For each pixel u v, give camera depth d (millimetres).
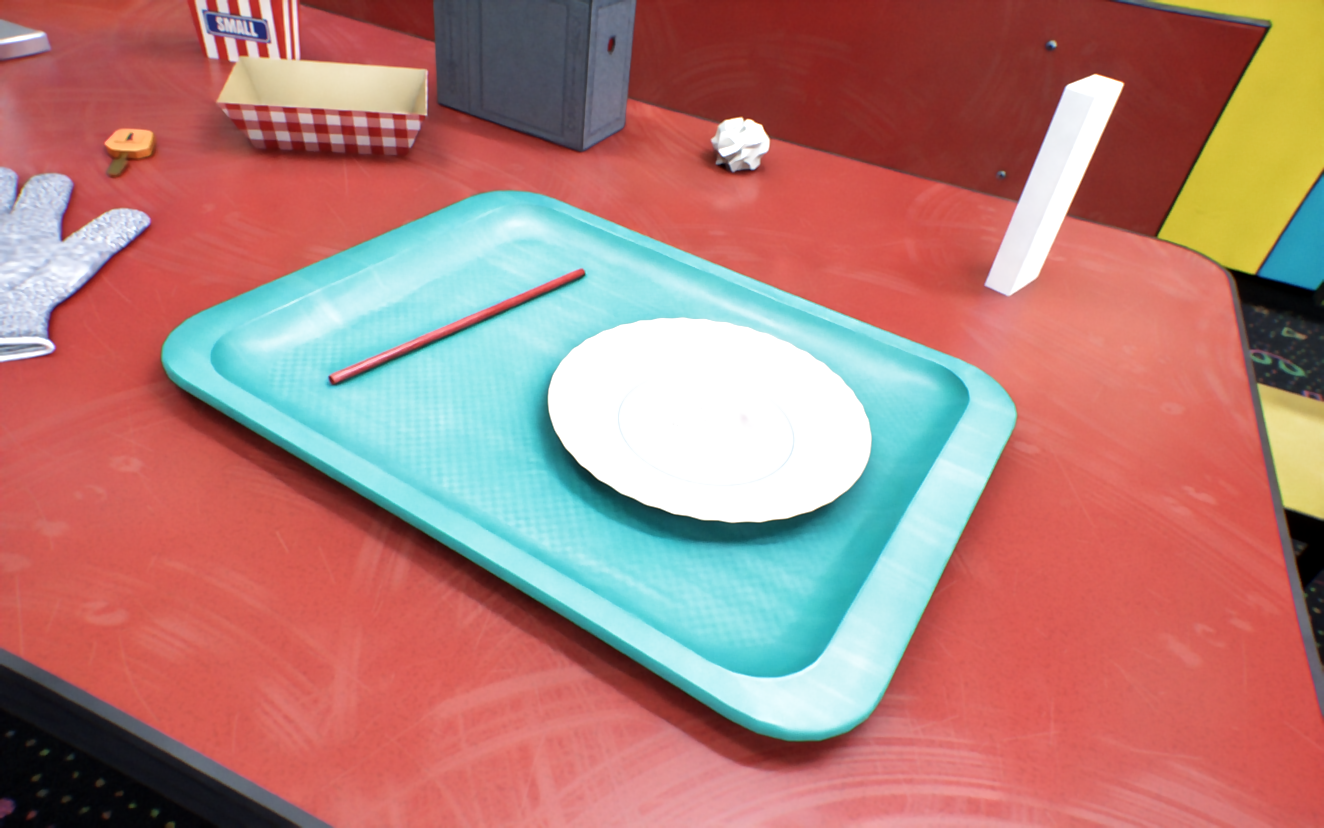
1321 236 2211
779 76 1198
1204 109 1023
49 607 357
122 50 842
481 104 812
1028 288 681
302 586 378
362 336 522
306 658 351
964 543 448
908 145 1176
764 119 1237
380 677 348
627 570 401
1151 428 549
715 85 1241
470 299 569
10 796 1018
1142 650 406
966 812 332
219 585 374
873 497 461
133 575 373
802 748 345
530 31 751
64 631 349
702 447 476
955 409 518
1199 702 386
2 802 1013
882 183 817
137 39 870
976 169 1158
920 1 1083
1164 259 752
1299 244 2237
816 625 382
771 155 841
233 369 472
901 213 768
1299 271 2268
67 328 500
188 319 486
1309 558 1287
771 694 339
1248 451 542
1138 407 566
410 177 707
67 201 601
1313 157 2134
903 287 660
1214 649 412
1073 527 467
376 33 979
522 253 626
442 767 322
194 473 423
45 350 477
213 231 603
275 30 836
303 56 893
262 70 758
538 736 336
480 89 804
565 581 371
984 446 481
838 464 460
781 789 331
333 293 532
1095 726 370
